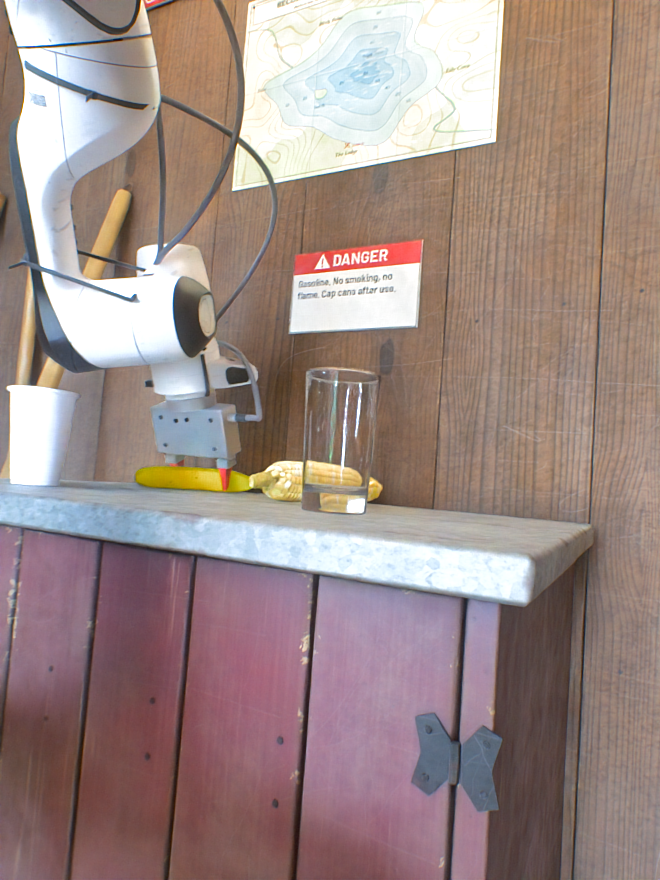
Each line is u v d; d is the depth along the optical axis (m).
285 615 0.380
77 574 0.466
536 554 0.313
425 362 0.799
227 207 0.977
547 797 0.538
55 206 0.575
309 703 0.370
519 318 0.748
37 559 0.488
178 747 0.412
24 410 0.605
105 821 0.431
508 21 0.790
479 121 0.793
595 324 0.707
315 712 0.365
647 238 0.691
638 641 0.658
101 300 0.627
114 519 0.418
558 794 0.623
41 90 0.497
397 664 0.344
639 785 0.645
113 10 0.474
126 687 0.434
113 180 1.106
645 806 0.641
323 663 0.365
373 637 0.352
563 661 0.618
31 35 0.473
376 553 0.328
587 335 0.710
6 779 0.481
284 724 0.373
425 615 0.339
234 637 0.396
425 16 0.844
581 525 0.641
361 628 0.356
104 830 0.431
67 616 0.467
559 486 0.709
